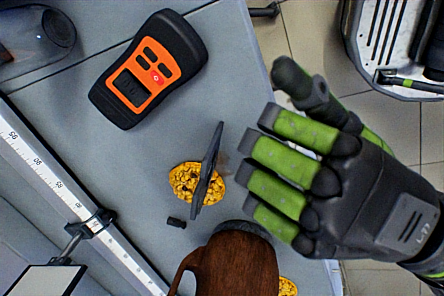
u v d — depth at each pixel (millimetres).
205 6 251
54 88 351
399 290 1843
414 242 154
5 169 493
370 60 795
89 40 298
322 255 147
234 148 342
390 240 150
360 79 1074
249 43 261
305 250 146
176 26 239
